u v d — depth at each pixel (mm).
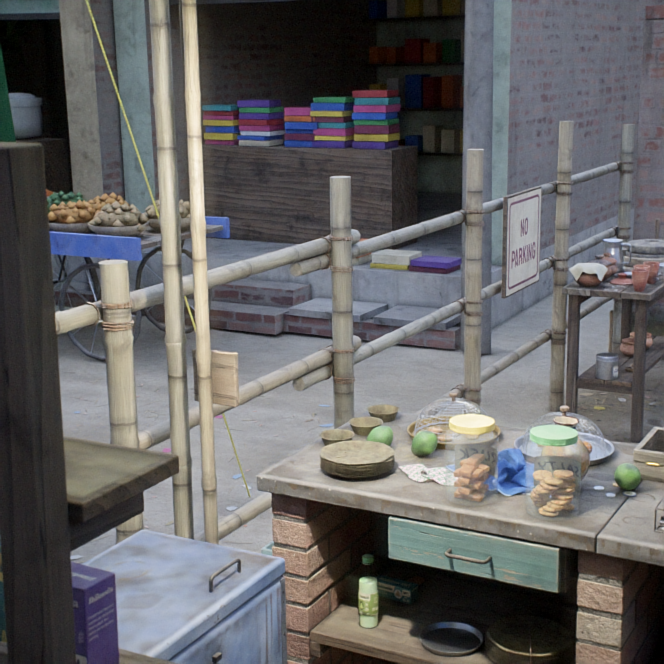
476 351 5462
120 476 1507
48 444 1385
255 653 2874
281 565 2947
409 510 3002
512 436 3499
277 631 2960
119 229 7675
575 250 6899
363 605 3273
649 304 6079
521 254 5924
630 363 6462
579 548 2803
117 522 1542
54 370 1382
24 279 1326
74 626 1559
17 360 1345
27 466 1370
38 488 1377
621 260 6502
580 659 2907
